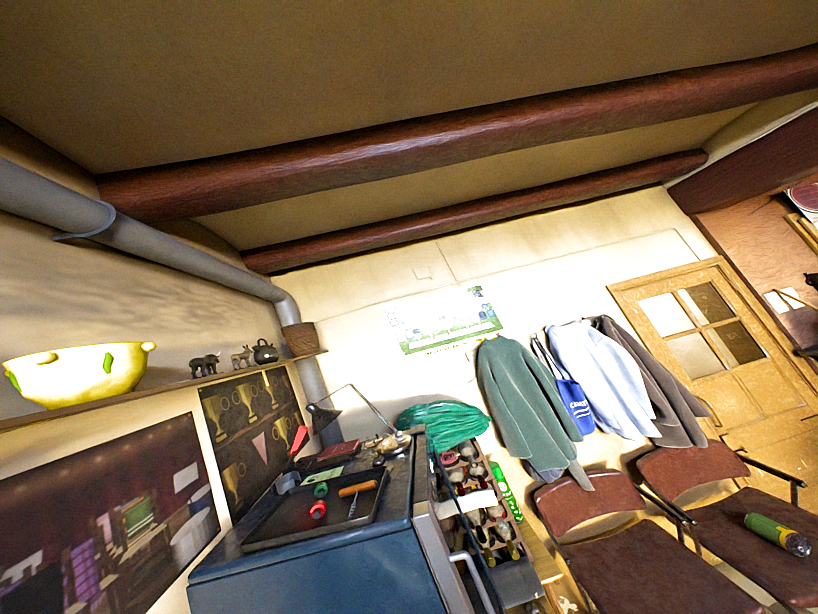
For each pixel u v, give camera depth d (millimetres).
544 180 1483
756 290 1622
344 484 668
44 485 396
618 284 1630
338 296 1580
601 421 1393
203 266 838
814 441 1458
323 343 1509
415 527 490
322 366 1477
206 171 729
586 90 849
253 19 514
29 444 400
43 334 471
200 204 786
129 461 512
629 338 1420
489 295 1608
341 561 481
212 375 588
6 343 422
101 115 604
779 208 1775
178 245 738
